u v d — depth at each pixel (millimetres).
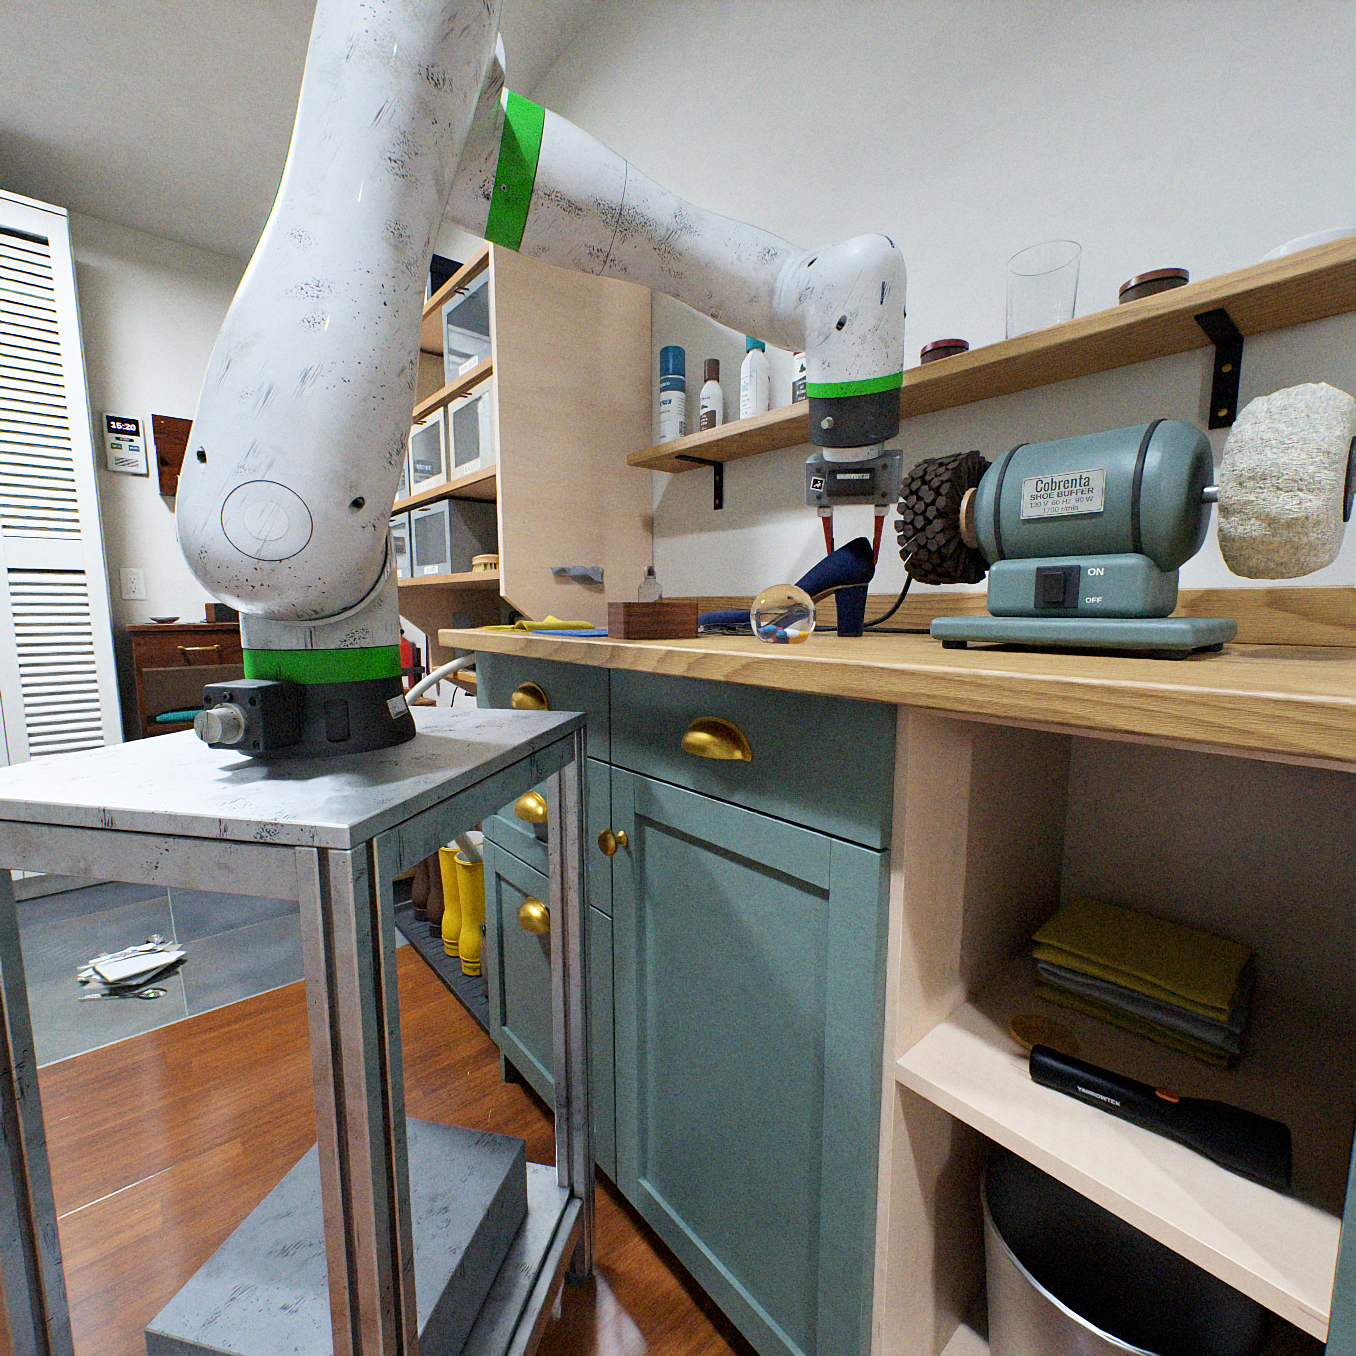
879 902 546
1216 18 663
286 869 405
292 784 479
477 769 541
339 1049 419
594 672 849
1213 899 698
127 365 2282
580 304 1257
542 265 1198
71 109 1716
